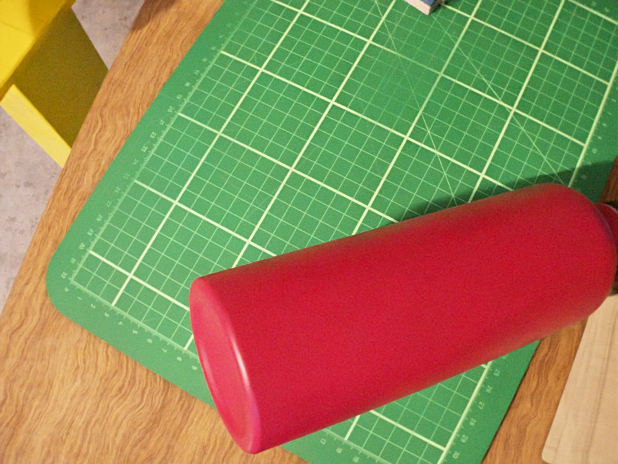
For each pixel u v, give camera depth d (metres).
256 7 0.413
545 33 0.399
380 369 0.243
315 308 0.236
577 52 0.394
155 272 0.366
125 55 0.411
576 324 0.349
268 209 0.374
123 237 0.373
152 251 0.370
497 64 0.393
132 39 0.414
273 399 0.225
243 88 0.396
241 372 0.222
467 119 0.384
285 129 0.387
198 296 0.253
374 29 0.404
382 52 0.399
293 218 0.371
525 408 0.338
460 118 0.384
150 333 0.357
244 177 0.380
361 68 0.396
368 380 0.242
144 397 0.350
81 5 1.454
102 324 0.359
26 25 0.451
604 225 0.292
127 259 0.369
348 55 0.400
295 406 0.230
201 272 0.365
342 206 0.372
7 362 0.358
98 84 0.725
